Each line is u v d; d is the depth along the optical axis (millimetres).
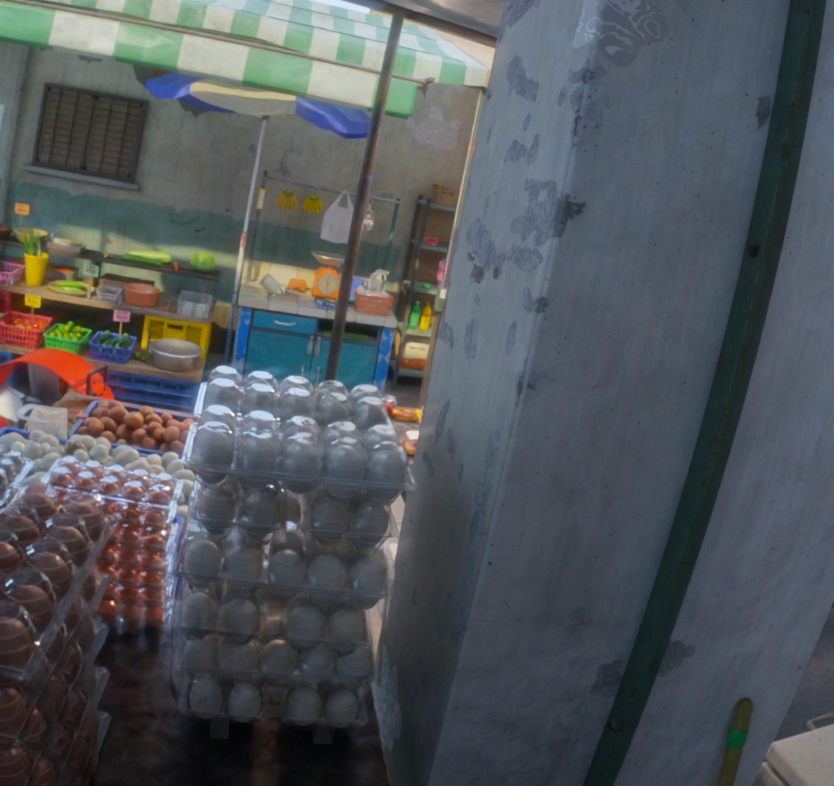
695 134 735
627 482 769
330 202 5734
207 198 5413
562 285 708
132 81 5101
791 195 781
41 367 2724
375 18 5550
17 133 4854
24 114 4854
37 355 2711
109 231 5192
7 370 2784
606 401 744
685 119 729
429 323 6121
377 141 2682
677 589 813
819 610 926
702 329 772
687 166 737
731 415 797
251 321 4513
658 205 731
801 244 803
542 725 790
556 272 704
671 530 798
